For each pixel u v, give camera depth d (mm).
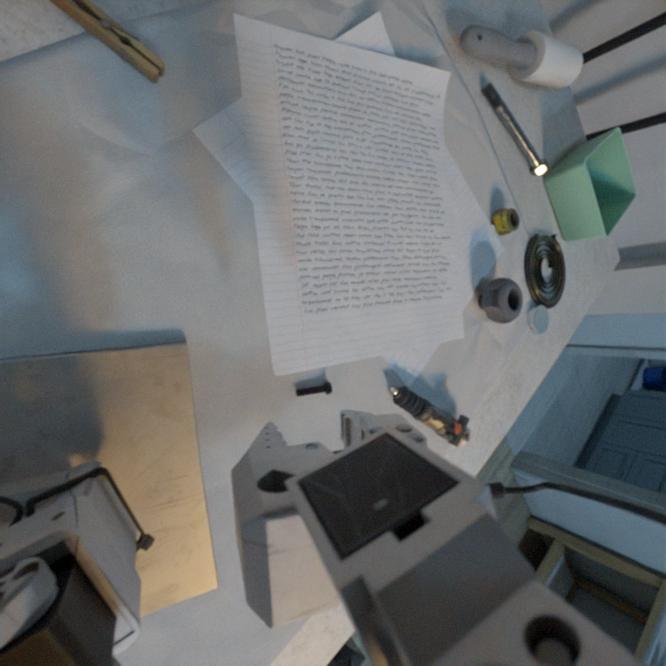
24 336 184
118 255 207
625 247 722
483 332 386
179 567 223
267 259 257
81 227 196
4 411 174
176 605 229
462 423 328
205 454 239
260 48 246
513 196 410
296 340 271
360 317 300
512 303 361
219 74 232
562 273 465
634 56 524
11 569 93
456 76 355
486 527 50
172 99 218
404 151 319
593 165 499
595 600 2021
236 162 242
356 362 300
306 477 79
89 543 111
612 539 1655
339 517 62
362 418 140
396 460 73
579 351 1138
